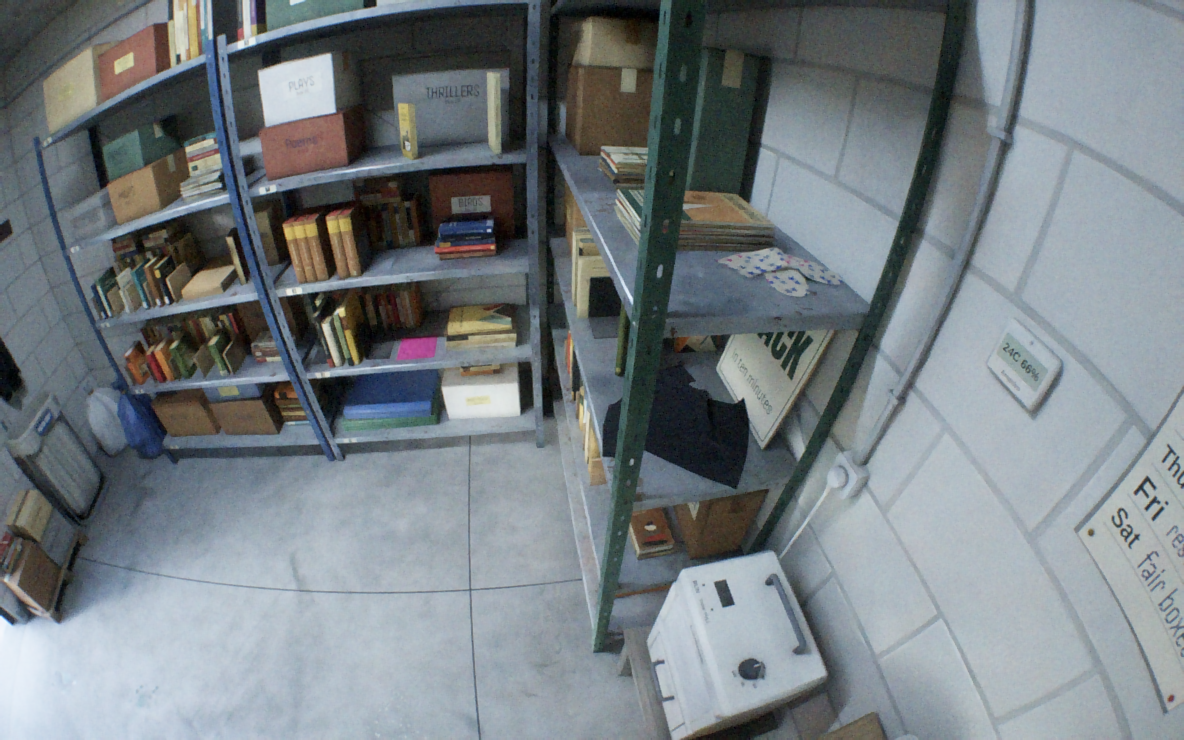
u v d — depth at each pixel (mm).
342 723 1132
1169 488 187
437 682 1332
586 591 1534
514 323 1943
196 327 1724
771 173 982
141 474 1770
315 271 1506
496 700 1308
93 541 1334
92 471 1507
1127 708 148
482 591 1650
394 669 1343
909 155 564
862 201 701
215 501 1766
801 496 974
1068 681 262
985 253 460
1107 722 168
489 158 1378
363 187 1581
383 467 2096
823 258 841
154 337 1672
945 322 552
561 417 2233
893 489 679
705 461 957
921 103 508
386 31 1338
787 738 940
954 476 540
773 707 774
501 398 2131
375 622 1479
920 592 588
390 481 2034
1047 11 232
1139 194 207
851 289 735
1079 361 329
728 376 1151
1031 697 312
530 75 1226
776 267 747
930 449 595
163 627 1175
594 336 1304
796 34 760
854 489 757
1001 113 359
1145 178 193
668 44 382
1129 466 248
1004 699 358
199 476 1862
